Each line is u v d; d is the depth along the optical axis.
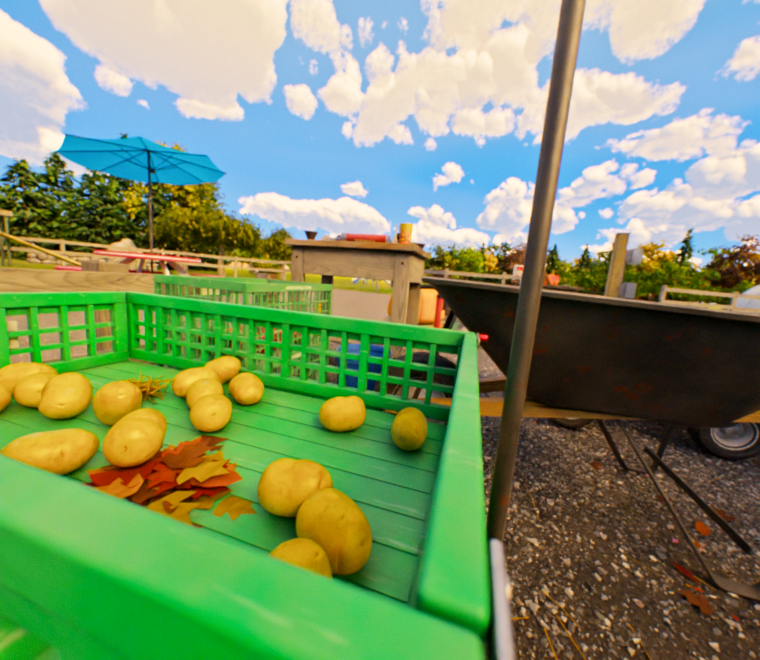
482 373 2.245
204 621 0.079
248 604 0.081
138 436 0.371
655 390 0.676
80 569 0.092
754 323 0.541
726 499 1.002
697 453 1.302
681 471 1.152
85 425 0.515
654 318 0.607
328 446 0.511
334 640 0.075
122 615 0.088
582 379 0.723
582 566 0.710
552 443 1.285
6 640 0.119
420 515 0.374
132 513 0.107
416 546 0.329
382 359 0.658
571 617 0.597
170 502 0.349
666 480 1.080
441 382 1.027
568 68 0.285
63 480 0.121
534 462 1.132
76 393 0.523
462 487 0.136
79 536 0.097
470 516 0.119
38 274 0.819
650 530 0.841
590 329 0.664
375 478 0.436
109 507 0.109
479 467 0.153
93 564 0.090
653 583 0.683
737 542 0.699
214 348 0.785
